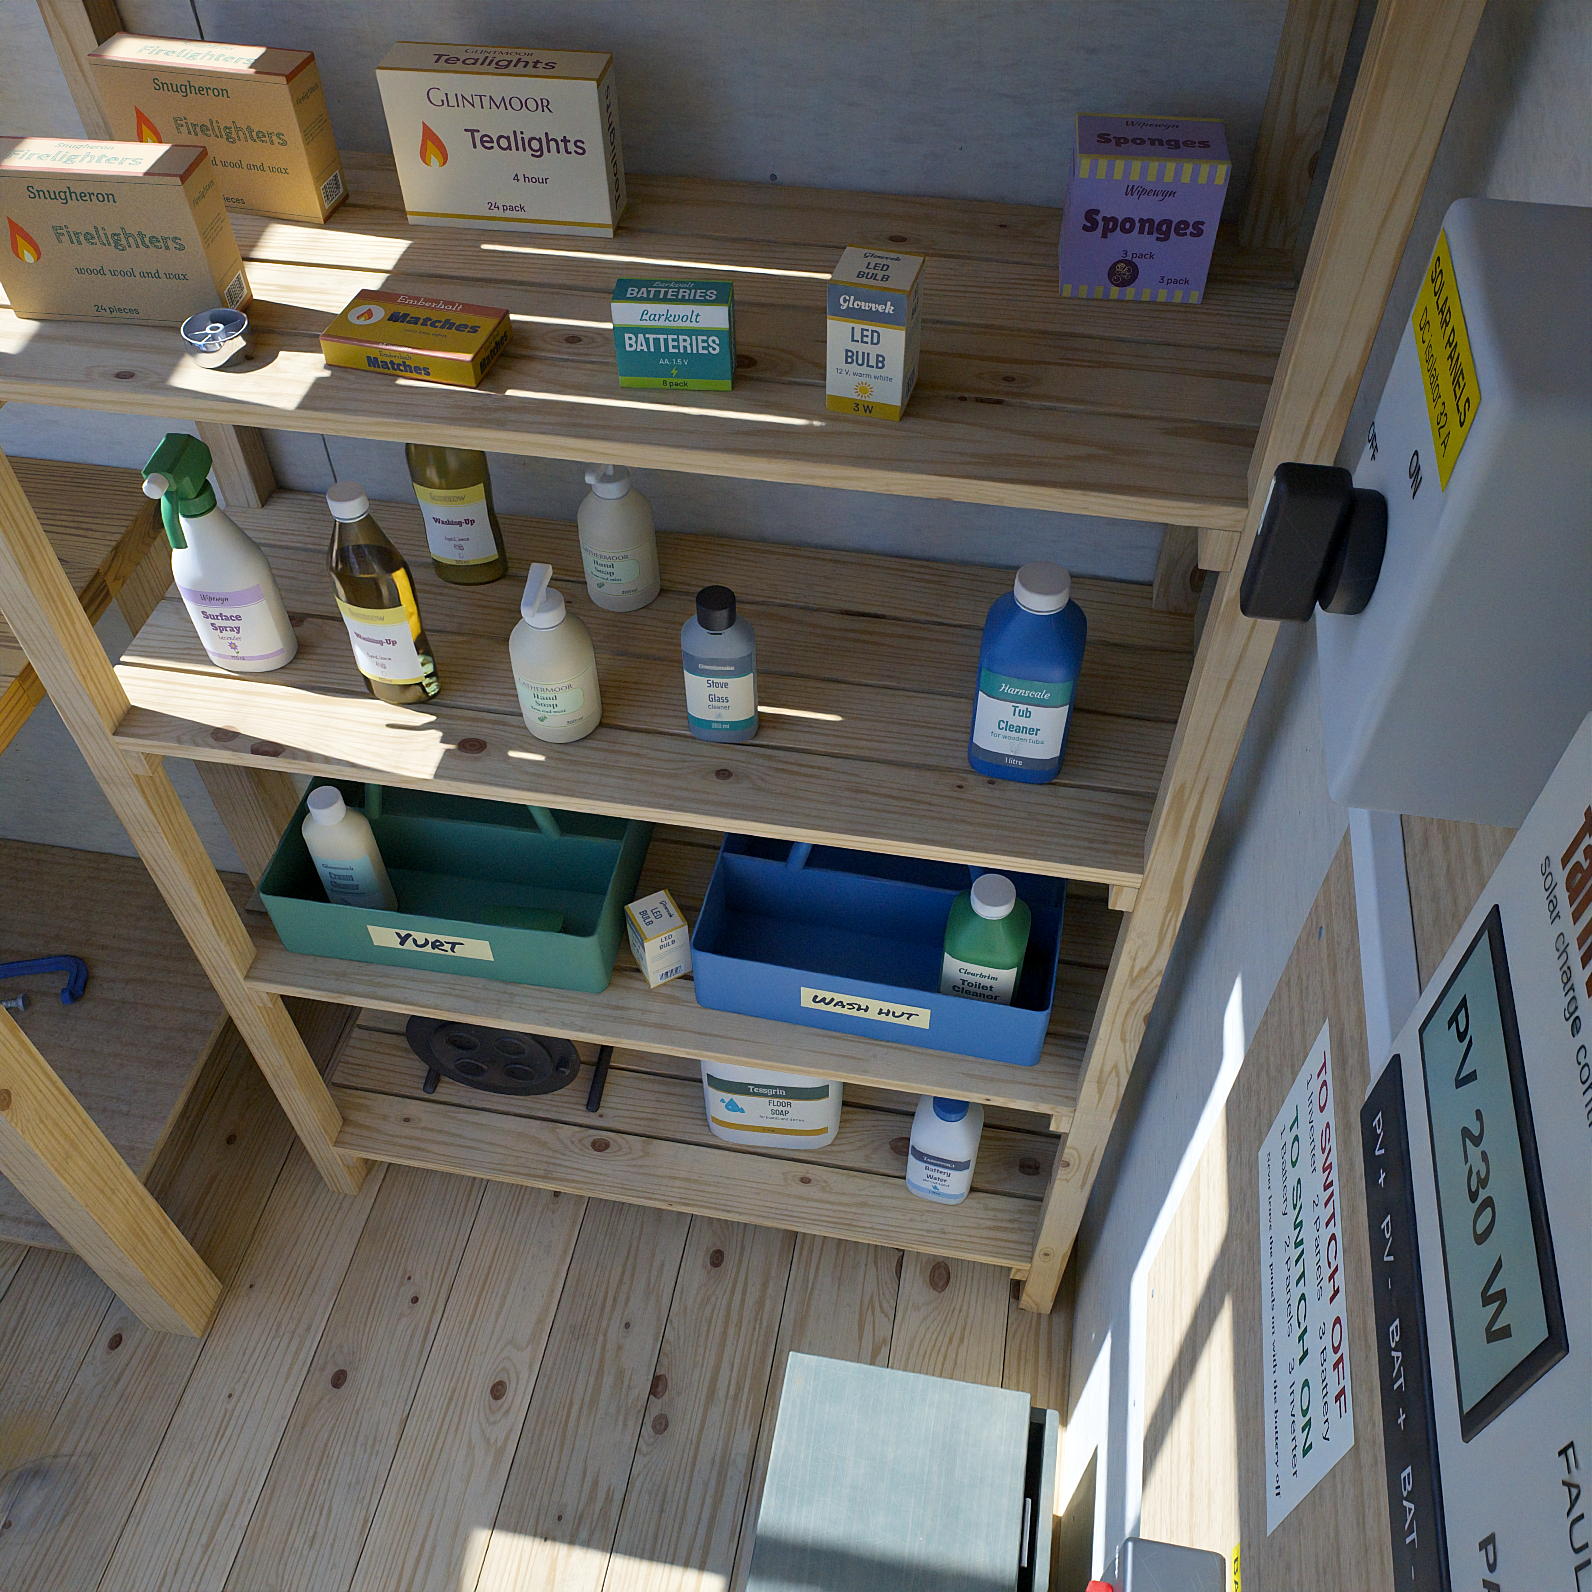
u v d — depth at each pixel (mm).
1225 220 1104
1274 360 973
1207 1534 841
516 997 1525
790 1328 1817
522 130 1027
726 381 946
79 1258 1880
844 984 1421
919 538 1388
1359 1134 651
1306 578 470
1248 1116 885
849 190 1139
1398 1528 366
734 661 1163
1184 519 885
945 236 1081
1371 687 445
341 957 1549
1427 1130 391
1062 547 1366
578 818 1677
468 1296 1846
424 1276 1863
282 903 1486
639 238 1081
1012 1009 1391
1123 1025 1307
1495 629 414
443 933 1480
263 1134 1994
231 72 1021
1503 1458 314
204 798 1931
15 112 1214
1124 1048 1335
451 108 1022
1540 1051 324
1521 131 668
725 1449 1724
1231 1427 818
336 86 1148
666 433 923
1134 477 891
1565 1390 289
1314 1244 698
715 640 1149
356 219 1102
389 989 1532
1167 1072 1342
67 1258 1880
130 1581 1633
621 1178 1802
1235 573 906
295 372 970
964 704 1269
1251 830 1096
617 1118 1855
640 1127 1847
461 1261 1876
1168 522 889
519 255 1066
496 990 1531
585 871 1576
